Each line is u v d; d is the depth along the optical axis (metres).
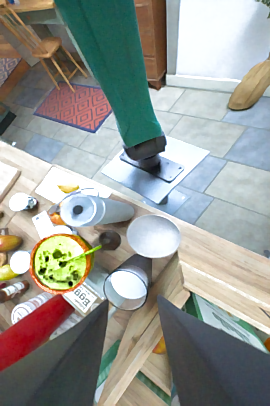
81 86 1.879
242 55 1.010
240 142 1.167
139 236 0.312
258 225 1.010
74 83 1.935
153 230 0.323
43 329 0.239
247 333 0.159
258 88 0.996
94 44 0.084
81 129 1.706
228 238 1.044
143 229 0.321
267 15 0.797
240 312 0.141
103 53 0.089
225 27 0.913
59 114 1.879
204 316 0.145
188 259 0.262
